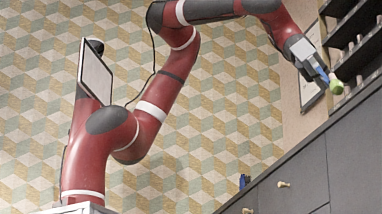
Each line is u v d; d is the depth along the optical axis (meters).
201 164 2.452
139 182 2.342
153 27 1.990
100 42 1.954
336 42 2.107
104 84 1.995
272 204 1.805
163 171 2.388
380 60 1.926
